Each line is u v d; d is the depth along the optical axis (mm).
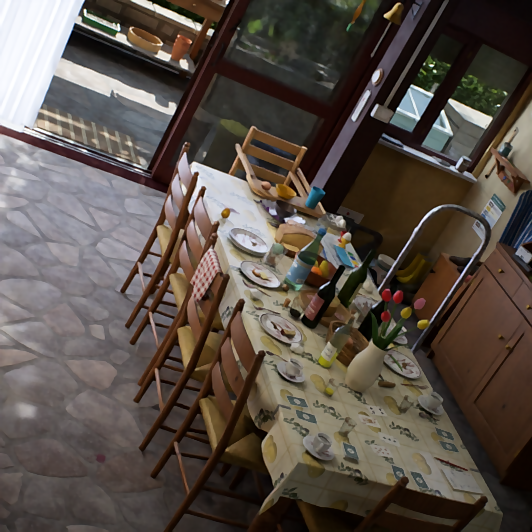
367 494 3423
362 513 3456
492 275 6088
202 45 9140
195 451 4402
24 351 4418
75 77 7787
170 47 8984
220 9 8416
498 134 7175
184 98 6653
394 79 6258
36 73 6021
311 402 3647
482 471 5523
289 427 3429
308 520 3598
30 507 3628
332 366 3970
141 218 6176
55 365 4441
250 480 4414
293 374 3711
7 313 4605
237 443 3769
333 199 6627
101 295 5152
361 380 3845
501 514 3630
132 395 4530
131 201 6320
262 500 4011
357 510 3446
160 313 4990
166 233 5037
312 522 3582
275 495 3287
